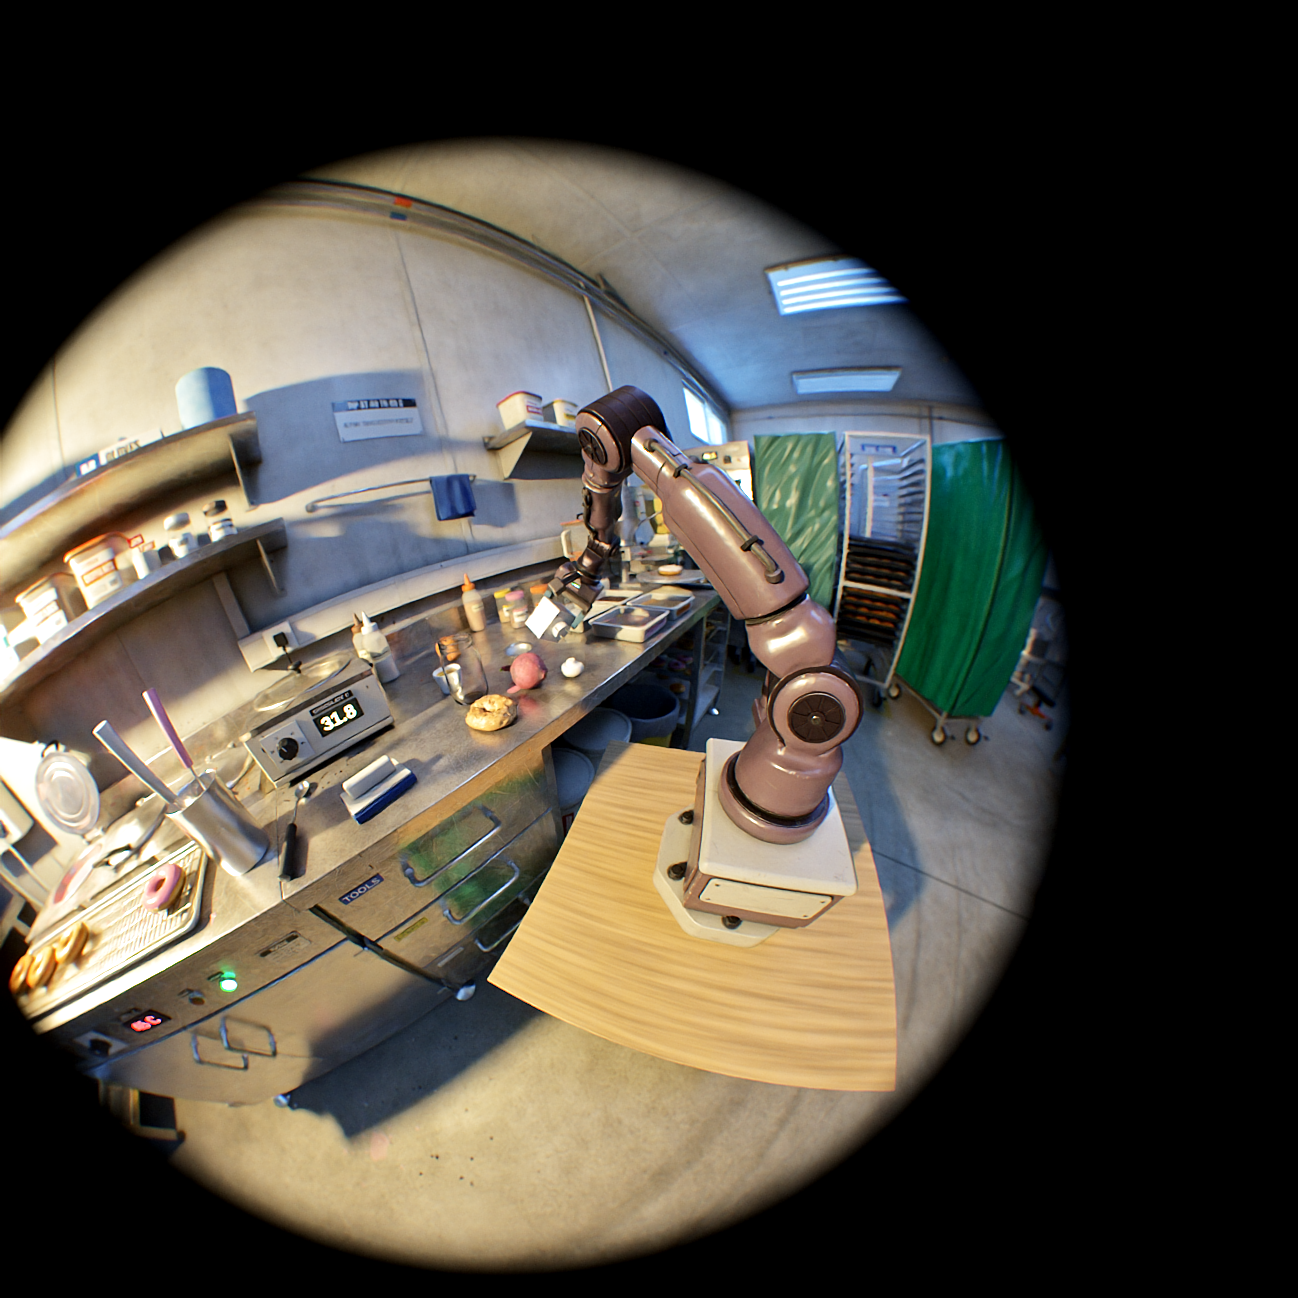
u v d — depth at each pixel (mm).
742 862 210
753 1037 151
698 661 1144
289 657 724
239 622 631
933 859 431
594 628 759
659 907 333
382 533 840
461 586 1082
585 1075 460
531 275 647
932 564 654
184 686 585
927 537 635
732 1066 135
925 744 806
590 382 1107
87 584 257
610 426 176
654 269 598
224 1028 233
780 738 198
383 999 471
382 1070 508
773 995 179
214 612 597
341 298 394
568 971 292
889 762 874
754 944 231
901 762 831
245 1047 260
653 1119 301
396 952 454
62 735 327
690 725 1318
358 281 380
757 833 220
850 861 157
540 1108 396
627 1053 487
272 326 341
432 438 811
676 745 1544
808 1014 140
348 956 384
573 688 557
